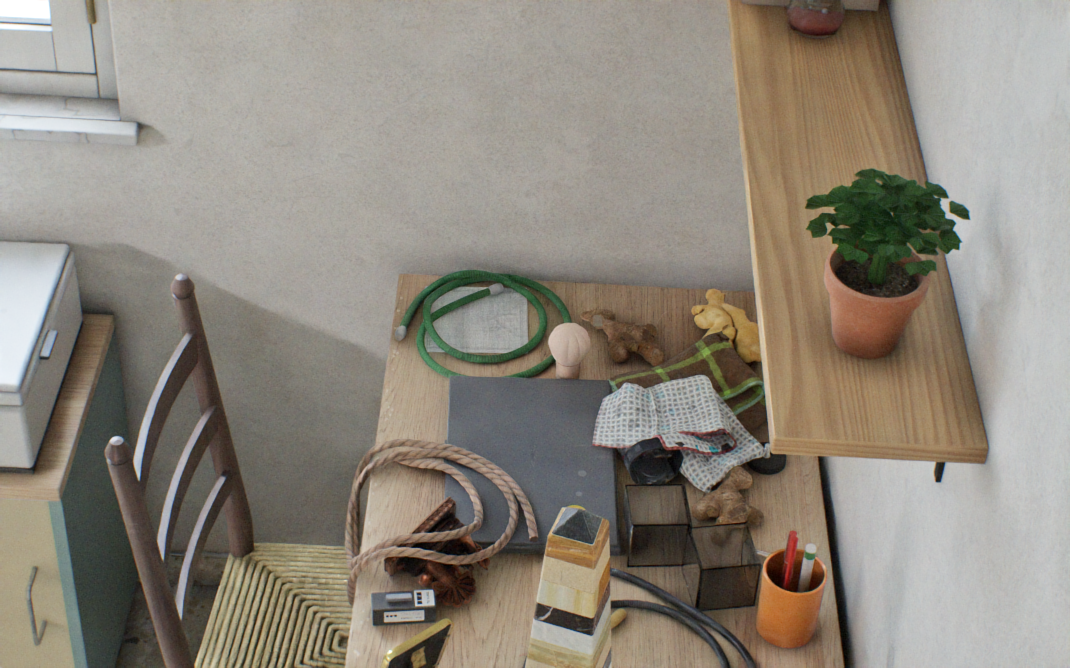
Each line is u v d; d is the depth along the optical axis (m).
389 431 2.693
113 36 2.760
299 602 2.833
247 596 2.843
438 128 2.842
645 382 2.750
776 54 2.299
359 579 2.472
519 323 2.890
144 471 2.460
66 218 2.965
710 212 2.925
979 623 1.776
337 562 2.901
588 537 1.935
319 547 2.932
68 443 2.827
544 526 2.527
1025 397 1.654
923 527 2.040
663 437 2.605
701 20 2.716
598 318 2.872
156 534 3.394
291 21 2.735
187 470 2.642
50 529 2.850
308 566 2.892
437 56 2.765
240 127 2.851
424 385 2.772
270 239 2.979
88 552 2.965
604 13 2.714
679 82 2.781
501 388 2.737
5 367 2.696
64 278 2.891
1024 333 1.668
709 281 3.008
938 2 2.101
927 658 1.988
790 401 1.809
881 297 1.820
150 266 3.019
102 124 2.838
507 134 2.846
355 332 3.092
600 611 2.011
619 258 2.984
